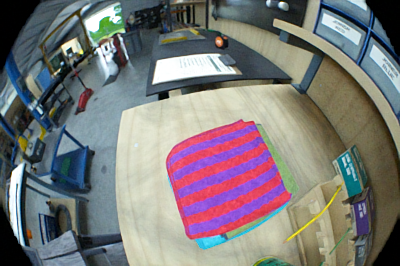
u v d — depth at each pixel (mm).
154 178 190
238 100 293
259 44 544
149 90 354
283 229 137
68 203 626
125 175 190
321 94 272
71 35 4009
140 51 3245
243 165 167
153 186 183
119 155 211
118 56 2257
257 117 263
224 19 742
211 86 1516
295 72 401
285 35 172
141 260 112
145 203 167
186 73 397
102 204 885
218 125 249
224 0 567
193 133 239
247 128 199
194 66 428
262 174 159
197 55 499
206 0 786
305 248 96
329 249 76
